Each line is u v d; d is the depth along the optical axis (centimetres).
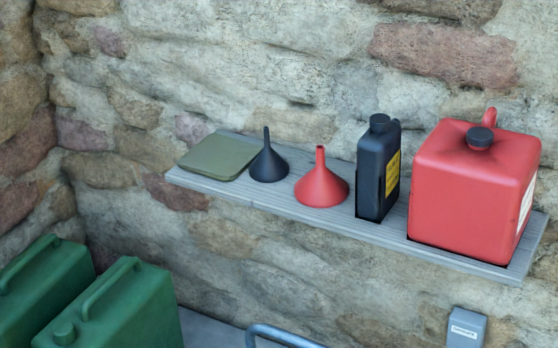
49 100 214.0
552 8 132.1
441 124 143.1
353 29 153.6
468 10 138.2
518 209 131.3
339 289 198.3
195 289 230.3
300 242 193.2
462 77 145.9
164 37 179.6
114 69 191.8
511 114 147.9
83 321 170.0
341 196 156.6
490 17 137.6
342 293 198.3
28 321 177.1
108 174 219.7
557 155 145.2
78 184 229.9
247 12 164.1
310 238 190.9
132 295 176.8
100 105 205.3
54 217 228.8
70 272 188.1
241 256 207.7
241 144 175.4
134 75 189.9
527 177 131.0
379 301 191.6
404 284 185.1
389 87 157.3
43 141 214.4
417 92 154.1
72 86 208.1
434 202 137.5
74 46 195.6
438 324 184.3
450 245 141.0
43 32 200.4
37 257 189.6
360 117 164.1
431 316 184.7
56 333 162.9
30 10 198.6
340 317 202.6
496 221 133.0
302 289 205.2
